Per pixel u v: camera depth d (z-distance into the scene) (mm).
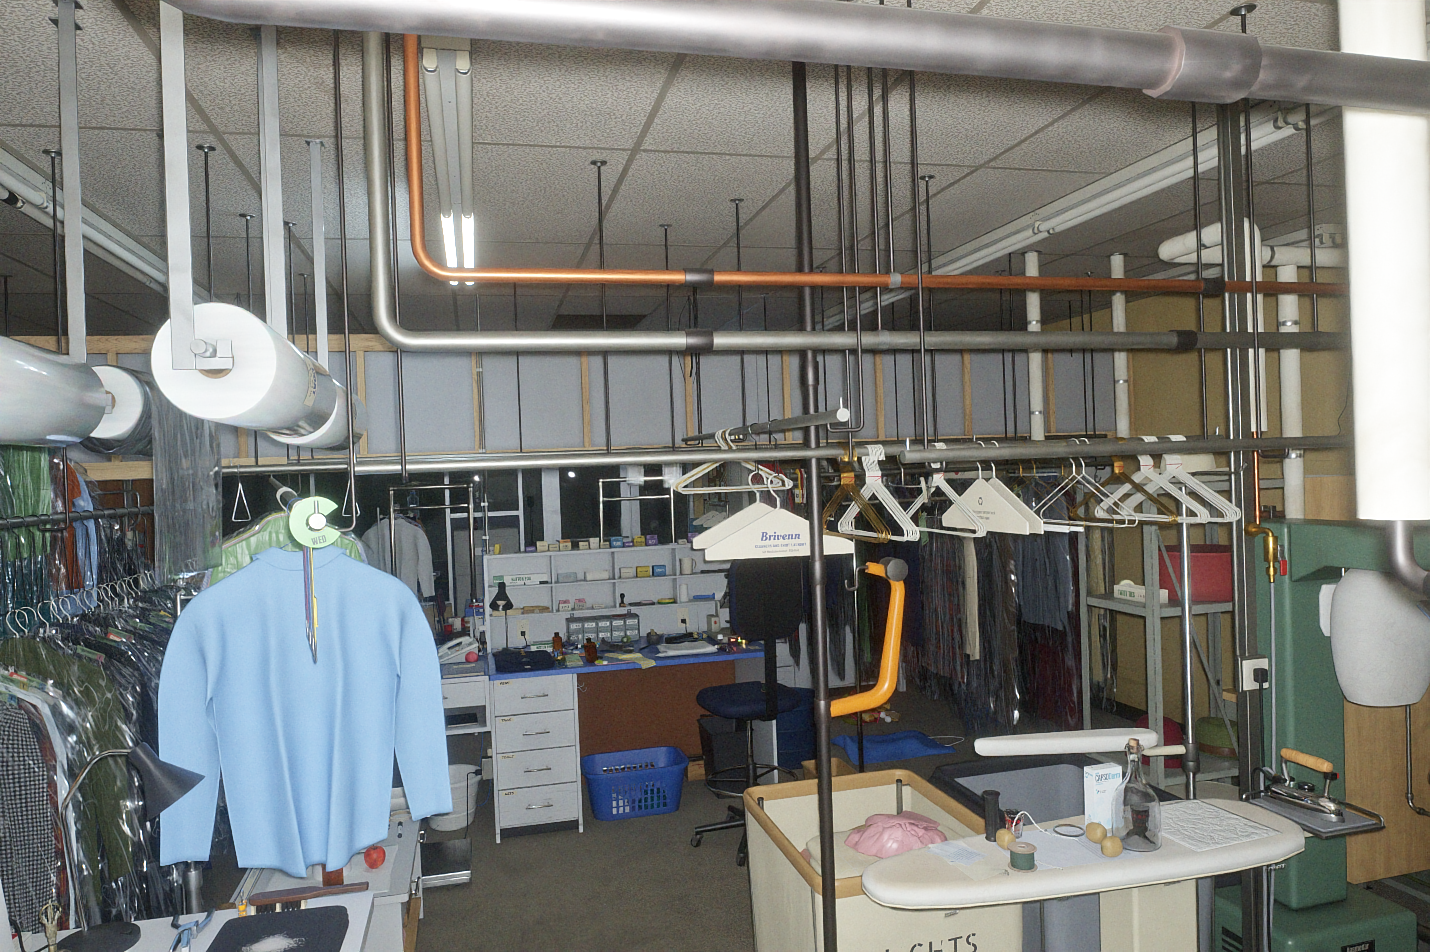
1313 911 2828
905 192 3528
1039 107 2710
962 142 2992
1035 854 2169
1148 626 3156
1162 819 2332
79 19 1979
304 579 2071
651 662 4862
